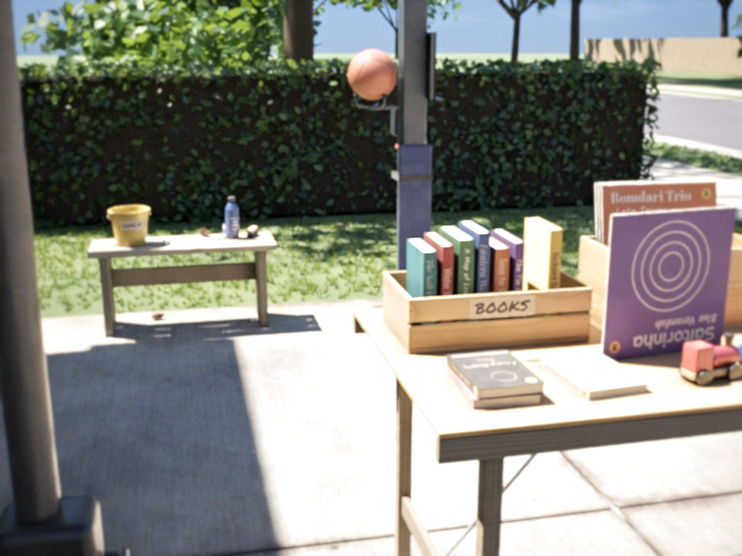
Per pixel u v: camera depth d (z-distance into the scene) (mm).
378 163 7336
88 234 6550
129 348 4155
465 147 7463
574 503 2748
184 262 5692
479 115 7419
